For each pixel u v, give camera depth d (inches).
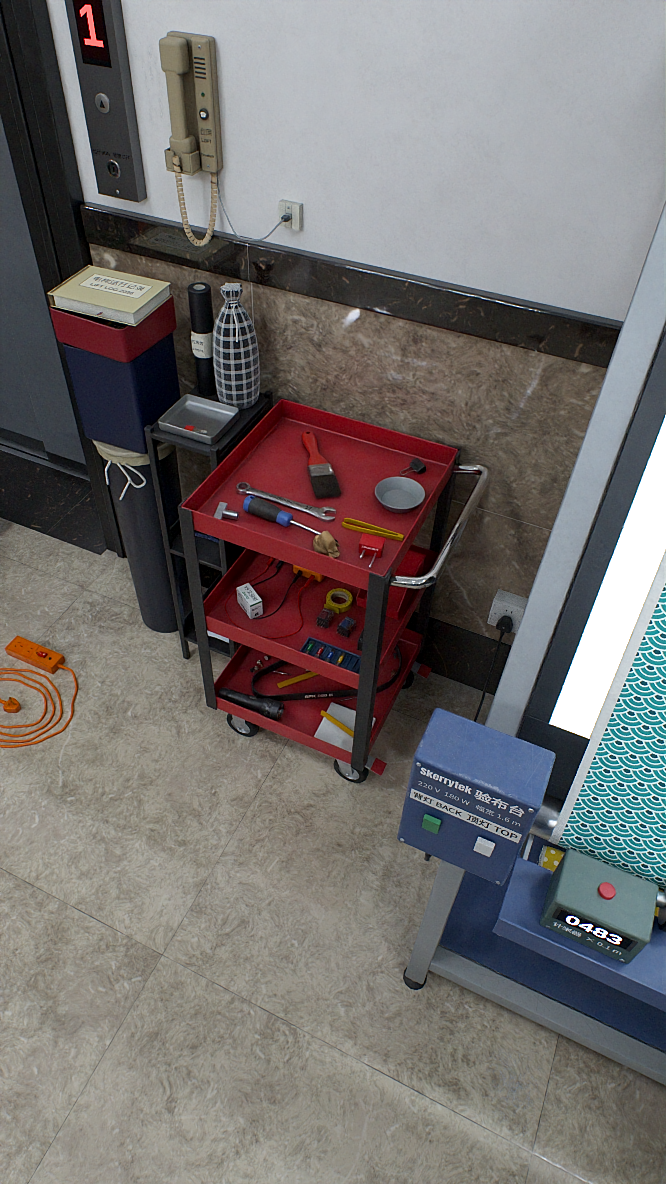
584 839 37.06
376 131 51.44
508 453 62.58
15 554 96.36
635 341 30.94
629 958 33.88
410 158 51.64
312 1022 60.85
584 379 55.72
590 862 34.61
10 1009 60.94
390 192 53.68
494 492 65.73
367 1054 59.41
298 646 64.97
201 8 51.09
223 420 65.13
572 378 56.06
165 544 72.97
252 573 70.81
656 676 33.83
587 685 35.07
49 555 96.40
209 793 74.35
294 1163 54.61
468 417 61.97
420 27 46.47
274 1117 56.46
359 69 49.41
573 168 47.89
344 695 75.56
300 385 67.12
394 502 60.03
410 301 57.12
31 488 105.08
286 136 54.23
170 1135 55.55
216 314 65.99
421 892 68.22
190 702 81.61
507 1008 61.91
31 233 68.88
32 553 96.57
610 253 50.18
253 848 70.64
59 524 100.19
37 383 98.68
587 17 42.75
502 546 69.26
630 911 33.14
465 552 71.64
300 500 60.15
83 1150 54.82
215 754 77.34
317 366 65.03
